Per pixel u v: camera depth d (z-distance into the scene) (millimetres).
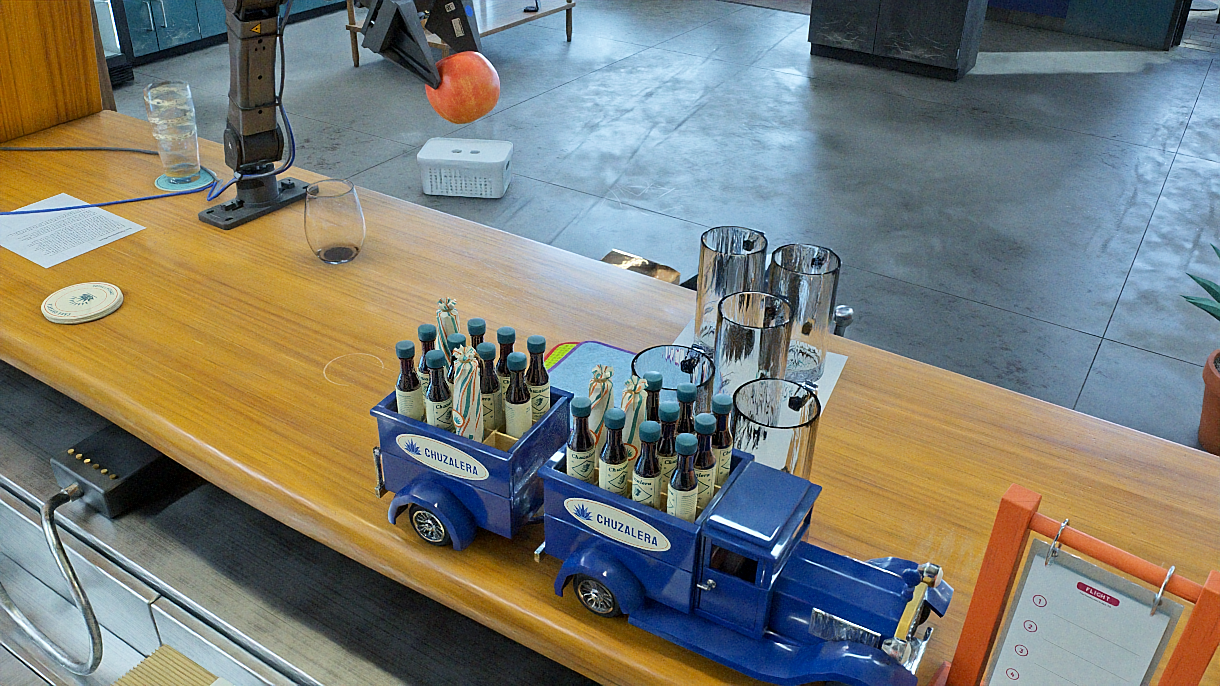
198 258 1466
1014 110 5515
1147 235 4156
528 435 902
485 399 920
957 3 5668
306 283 1406
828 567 823
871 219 4221
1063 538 683
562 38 6553
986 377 3203
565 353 1253
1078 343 3394
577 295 1391
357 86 5623
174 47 6116
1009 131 5215
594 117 5239
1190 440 2931
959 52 5798
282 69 1460
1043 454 1104
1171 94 5879
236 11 1360
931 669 846
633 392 832
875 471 1074
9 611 1251
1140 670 683
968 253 3967
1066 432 1140
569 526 876
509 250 1505
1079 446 1118
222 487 1103
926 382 1223
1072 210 4357
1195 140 5194
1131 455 1105
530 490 934
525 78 5795
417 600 1139
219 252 1483
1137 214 4340
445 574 943
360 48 6284
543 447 934
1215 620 627
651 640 870
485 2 6318
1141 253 4007
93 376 1200
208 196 1628
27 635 1237
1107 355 3332
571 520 871
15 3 1759
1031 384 3173
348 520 996
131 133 1908
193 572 1167
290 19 6805
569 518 872
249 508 1265
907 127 5221
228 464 1072
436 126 5081
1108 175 4725
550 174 4566
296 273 1431
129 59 5520
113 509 1235
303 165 4611
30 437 1378
